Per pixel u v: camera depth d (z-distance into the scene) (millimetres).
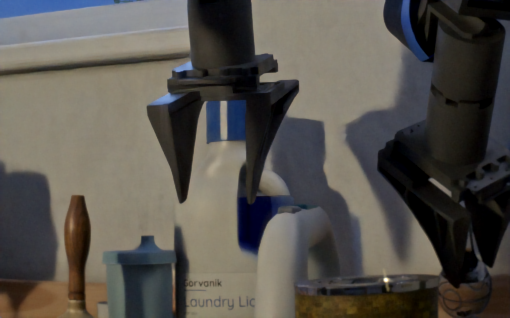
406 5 738
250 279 867
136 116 1088
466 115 704
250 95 714
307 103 1022
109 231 1074
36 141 1127
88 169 1097
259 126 714
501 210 745
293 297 549
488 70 691
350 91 1009
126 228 1067
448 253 739
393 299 453
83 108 1113
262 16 1057
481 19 690
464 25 696
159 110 739
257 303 555
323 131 1011
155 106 740
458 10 668
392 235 965
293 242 567
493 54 687
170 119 737
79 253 786
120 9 1395
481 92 697
